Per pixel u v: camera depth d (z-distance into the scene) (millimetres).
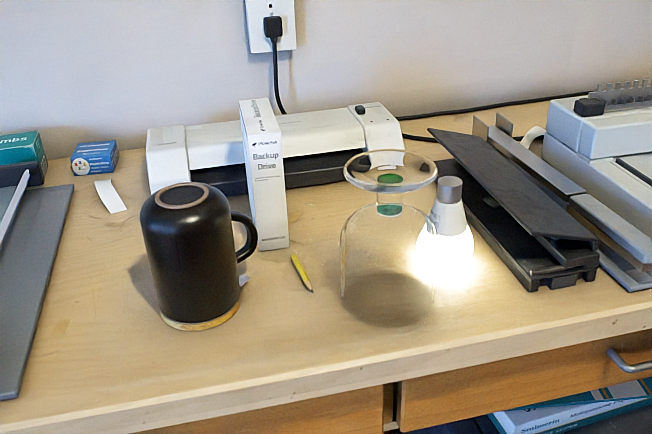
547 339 611
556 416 943
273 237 725
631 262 644
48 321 633
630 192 726
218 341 599
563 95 1147
